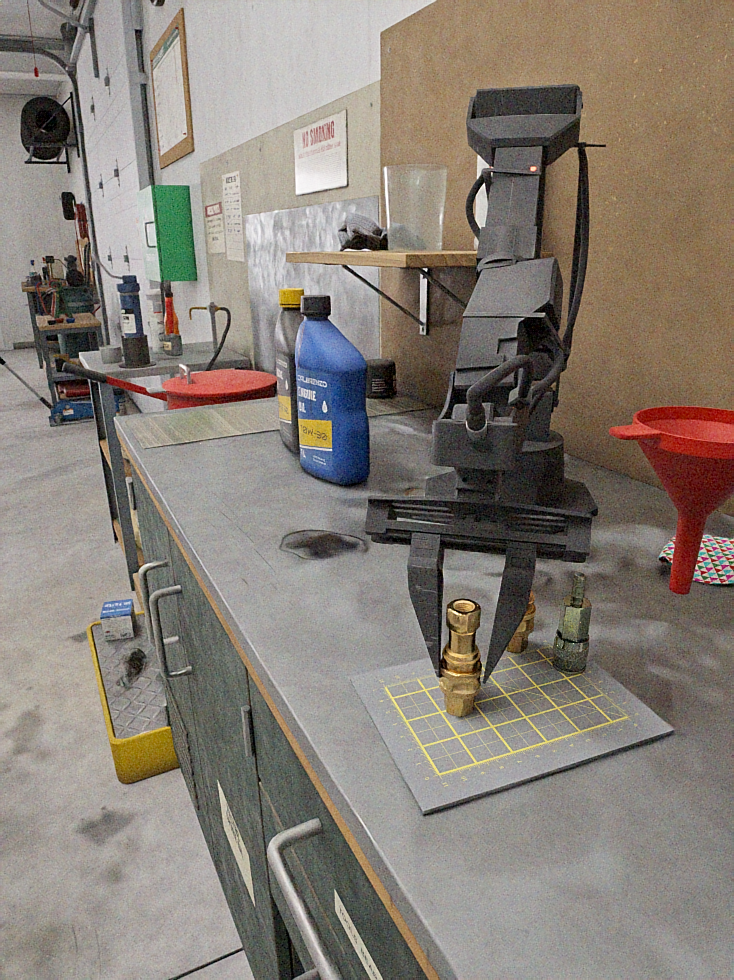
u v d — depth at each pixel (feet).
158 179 10.869
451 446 1.183
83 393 16.967
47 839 4.545
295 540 2.324
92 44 13.610
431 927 0.988
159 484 2.883
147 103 10.715
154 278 9.720
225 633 2.269
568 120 1.824
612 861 1.090
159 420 3.920
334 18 4.663
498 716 1.426
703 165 2.328
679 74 2.338
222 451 3.334
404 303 4.376
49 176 26.225
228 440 3.520
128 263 14.063
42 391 19.199
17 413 16.652
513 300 1.584
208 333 9.517
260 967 3.053
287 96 5.636
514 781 1.249
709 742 1.352
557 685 1.524
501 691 1.507
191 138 8.515
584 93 2.742
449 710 1.430
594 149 2.754
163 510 2.744
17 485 11.531
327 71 4.902
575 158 2.856
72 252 27.509
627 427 1.600
